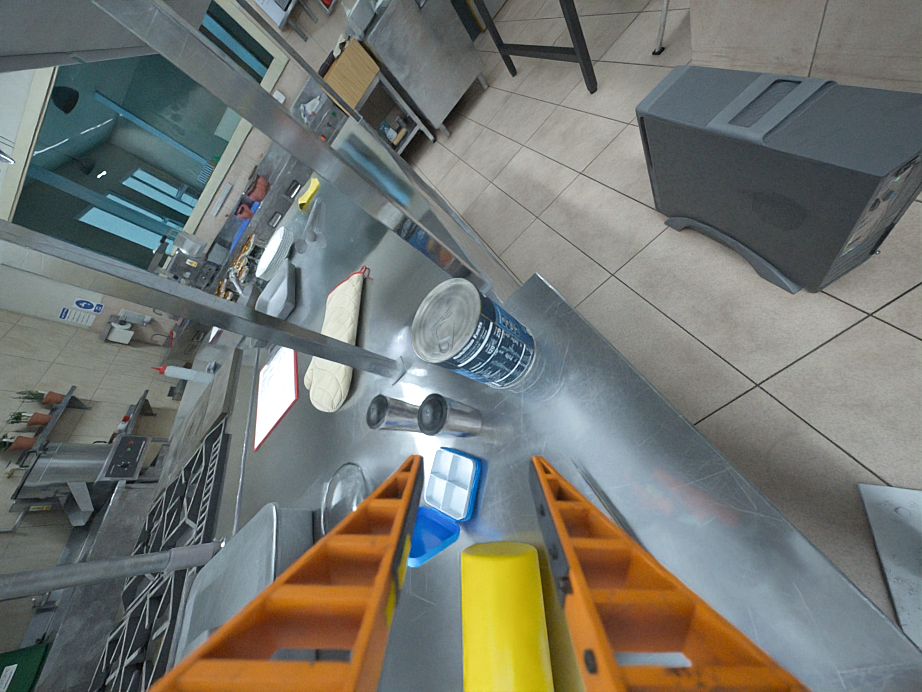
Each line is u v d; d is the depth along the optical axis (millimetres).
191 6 852
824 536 699
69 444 2323
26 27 379
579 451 266
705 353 962
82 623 1788
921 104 508
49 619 2058
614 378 269
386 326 586
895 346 728
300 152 250
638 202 1296
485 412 344
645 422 242
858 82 795
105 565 557
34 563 2172
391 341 556
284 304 960
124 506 2229
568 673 219
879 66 743
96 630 1805
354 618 63
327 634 65
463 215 2122
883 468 680
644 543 217
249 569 424
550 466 107
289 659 352
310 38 2544
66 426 2755
